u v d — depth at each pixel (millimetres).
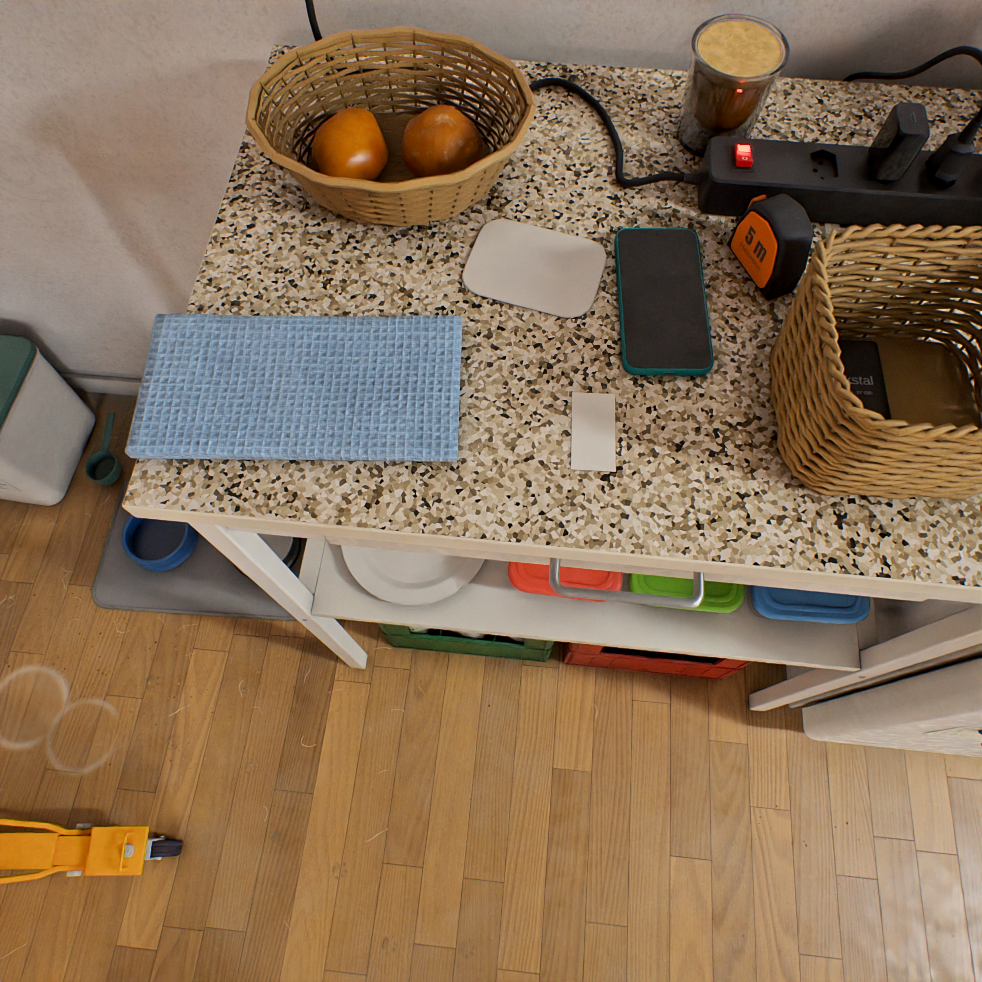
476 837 1247
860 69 763
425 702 1336
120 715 1331
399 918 1200
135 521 1448
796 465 542
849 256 520
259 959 1178
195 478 565
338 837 1248
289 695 1343
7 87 893
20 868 1154
